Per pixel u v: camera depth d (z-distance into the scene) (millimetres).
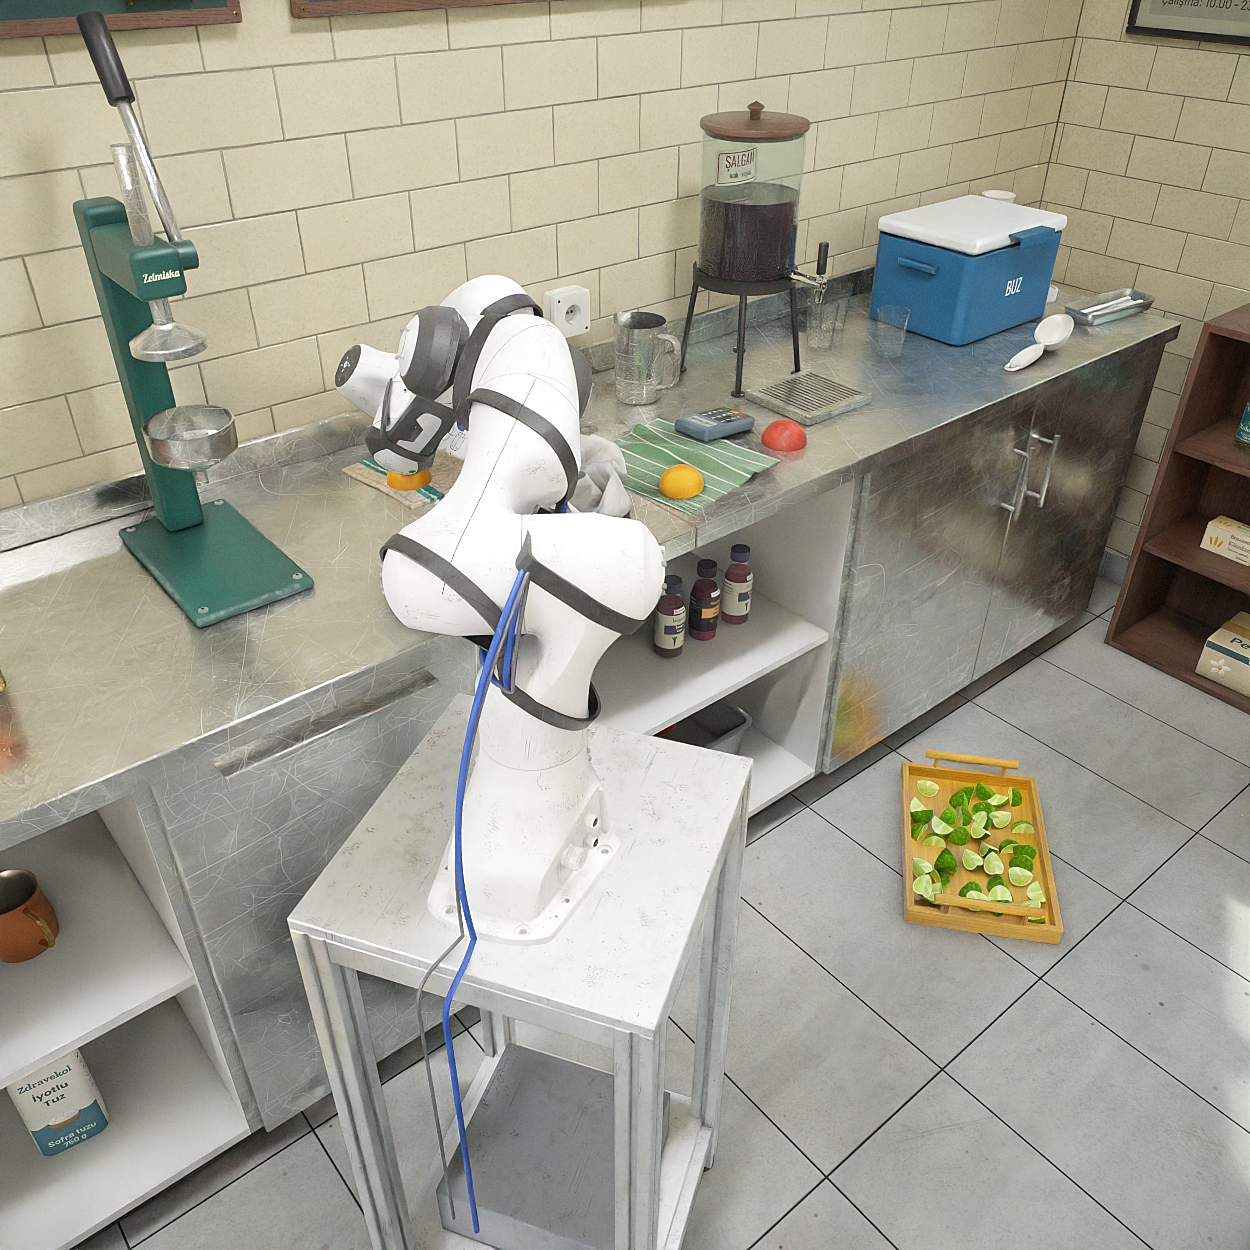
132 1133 1678
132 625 1447
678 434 1950
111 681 1347
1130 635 2971
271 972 1539
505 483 990
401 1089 1869
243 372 1744
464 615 953
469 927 1033
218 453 1412
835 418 2013
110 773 1209
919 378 2176
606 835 1168
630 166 2050
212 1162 1760
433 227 1845
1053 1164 1765
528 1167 1501
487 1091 1595
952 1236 1670
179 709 1302
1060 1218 1693
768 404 2039
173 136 1526
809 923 2170
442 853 1158
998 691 2793
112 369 1613
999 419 2166
